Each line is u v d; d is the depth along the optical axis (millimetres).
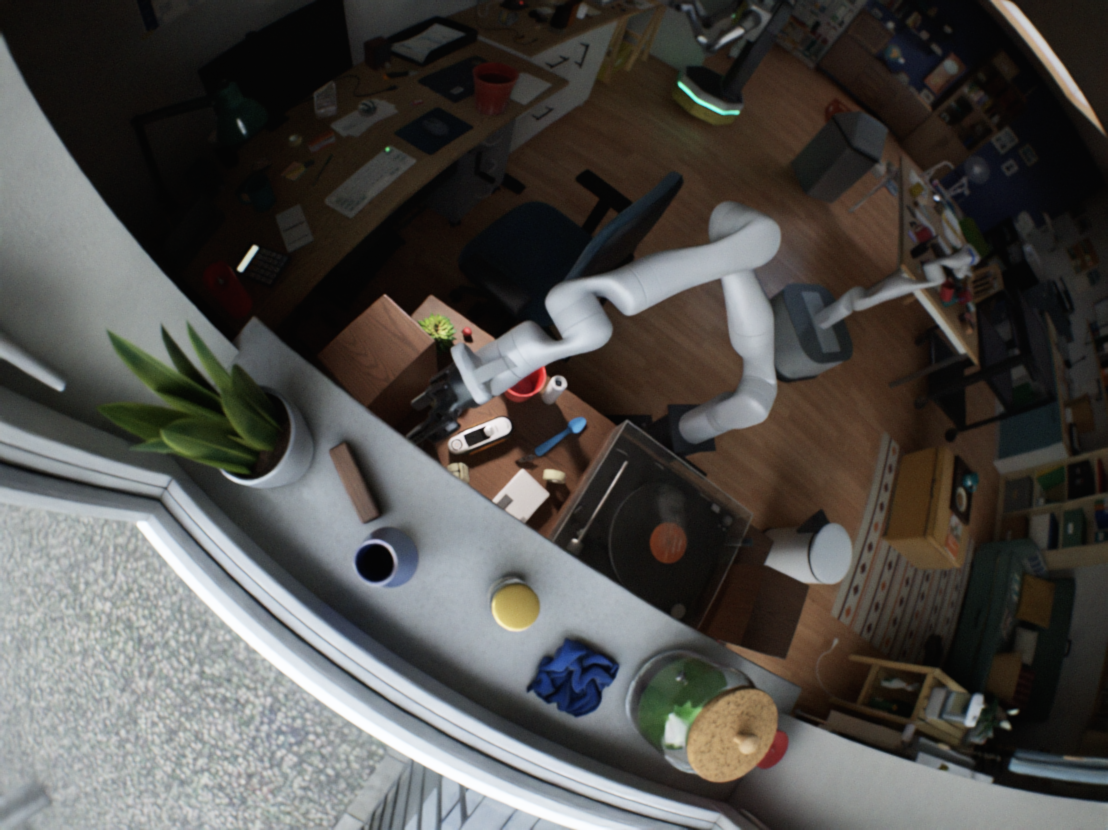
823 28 3394
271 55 775
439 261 1920
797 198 2790
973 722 1034
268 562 440
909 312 2868
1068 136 2060
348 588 515
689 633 612
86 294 236
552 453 1089
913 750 1098
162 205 951
